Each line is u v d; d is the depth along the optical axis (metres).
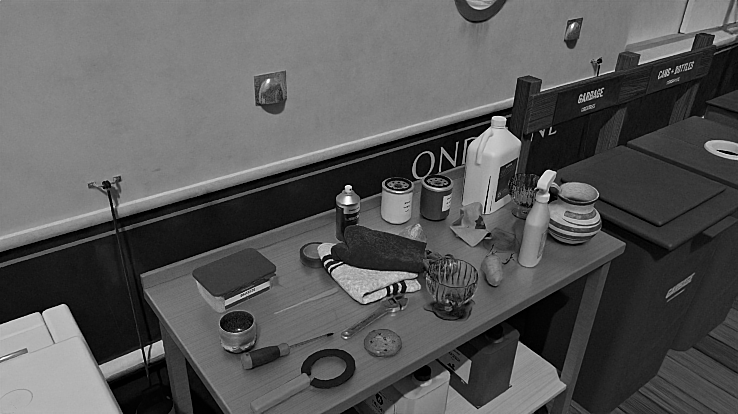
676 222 1.909
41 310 1.771
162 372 2.150
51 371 1.104
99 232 1.781
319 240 1.690
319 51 1.990
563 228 1.658
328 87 2.074
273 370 1.255
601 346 2.159
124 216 1.795
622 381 2.218
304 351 1.306
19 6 1.420
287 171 2.117
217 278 1.406
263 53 1.866
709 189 2.070
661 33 3.737
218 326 1.366
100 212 1.744
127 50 1.613
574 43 2.854
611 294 2.049
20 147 1.550
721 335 2.733
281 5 1.835
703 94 4.016
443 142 2.569
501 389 1.938
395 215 1.748
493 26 2.458
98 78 1.597
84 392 1.064
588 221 1.654
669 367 2.543
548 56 2.771
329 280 1.530
